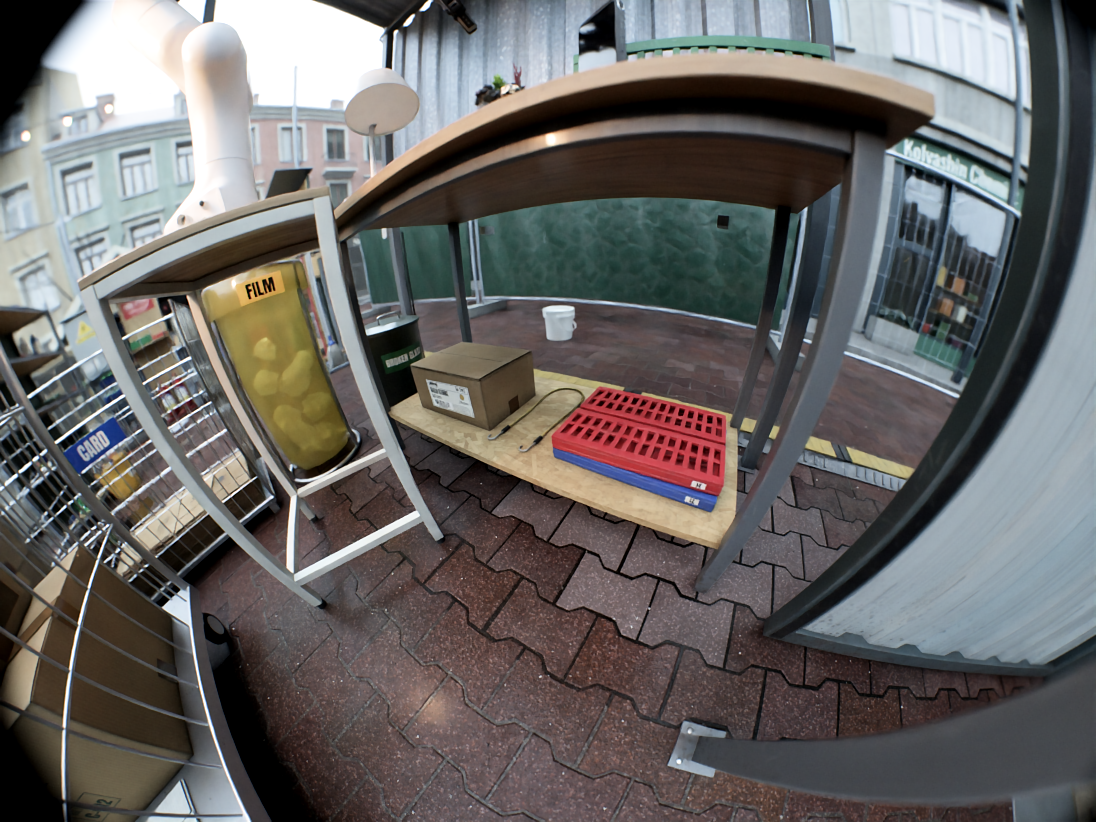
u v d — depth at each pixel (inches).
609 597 21.86
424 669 15.27
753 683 13.95
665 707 13.69
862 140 3.96
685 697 14.12
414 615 19.07
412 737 10.59
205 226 4.49
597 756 10.98
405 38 17.18
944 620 7.06
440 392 31.87
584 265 95.88
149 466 25.33
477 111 8.12
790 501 29.76
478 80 21.49
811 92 3.56
